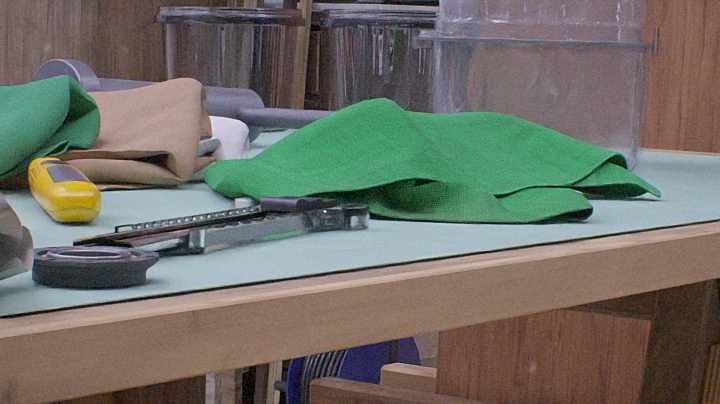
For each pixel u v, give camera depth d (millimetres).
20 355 449
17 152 783
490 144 835
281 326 524
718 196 861
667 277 693
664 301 894
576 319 1457
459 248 632
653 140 1417
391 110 765
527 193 781
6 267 485
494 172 798
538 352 1477
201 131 891
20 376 450
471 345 1515
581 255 644
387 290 560
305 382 3328
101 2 1390
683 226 735
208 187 842
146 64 1431
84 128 842
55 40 1400
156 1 1434
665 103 1411
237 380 3548
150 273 550
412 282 570
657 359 890
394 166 732
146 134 845
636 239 685
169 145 823
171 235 585
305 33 3520
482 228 697
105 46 1396
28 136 791
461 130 832
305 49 3523
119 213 719
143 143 829
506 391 1495
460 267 592
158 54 1440
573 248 652
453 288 587
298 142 761
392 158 740
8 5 1429
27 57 1419
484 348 1508
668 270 693
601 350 1443
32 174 735
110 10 1398
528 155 838
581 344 1454
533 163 834
